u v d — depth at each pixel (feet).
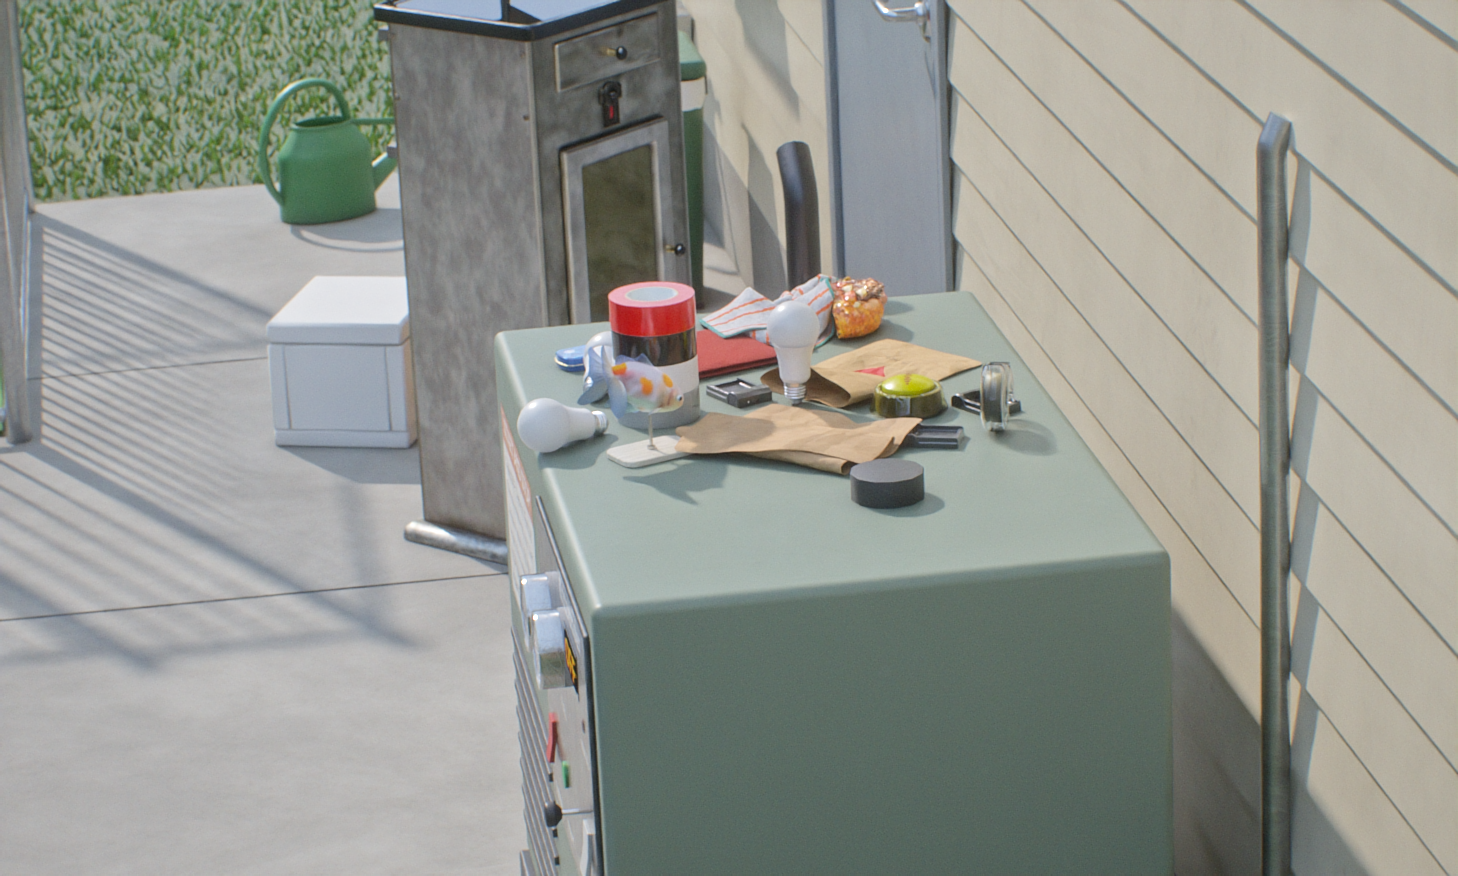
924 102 20.737
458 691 21.036
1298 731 14.812
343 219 29.598
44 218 30.086
